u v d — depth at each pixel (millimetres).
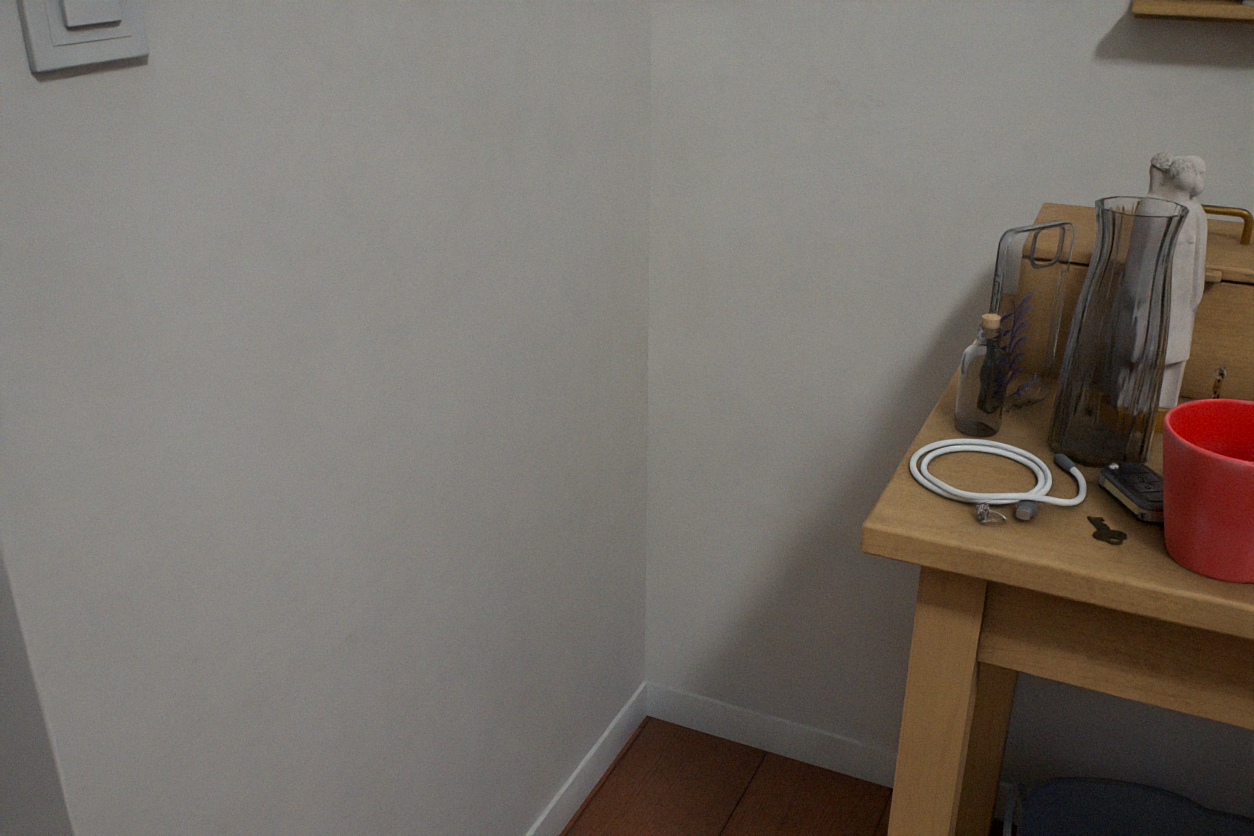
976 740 1528
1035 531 872
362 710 1140
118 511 818
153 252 804
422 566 1190
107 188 760
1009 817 1322
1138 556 841
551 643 1504
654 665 1824
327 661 1073
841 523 1592
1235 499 774
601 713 1705
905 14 1311
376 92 986
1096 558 838
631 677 1788
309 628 1039
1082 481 931
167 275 819
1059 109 1283
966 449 990
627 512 1653
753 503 1637
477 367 1215
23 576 757
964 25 1290
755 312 1525
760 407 1575
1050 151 1303
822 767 1756
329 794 1115
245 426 918
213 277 858
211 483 895
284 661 1016
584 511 1521
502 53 1149
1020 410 1071
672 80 1452
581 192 1351
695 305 1557
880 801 1693
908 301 1435
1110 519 890
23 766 831
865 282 1449
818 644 1683
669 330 1588
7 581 751
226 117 841
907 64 1330
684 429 1638
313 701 1065
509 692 1421
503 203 1202
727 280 1524
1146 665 884
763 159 1442
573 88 1289
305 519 1006
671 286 1561
